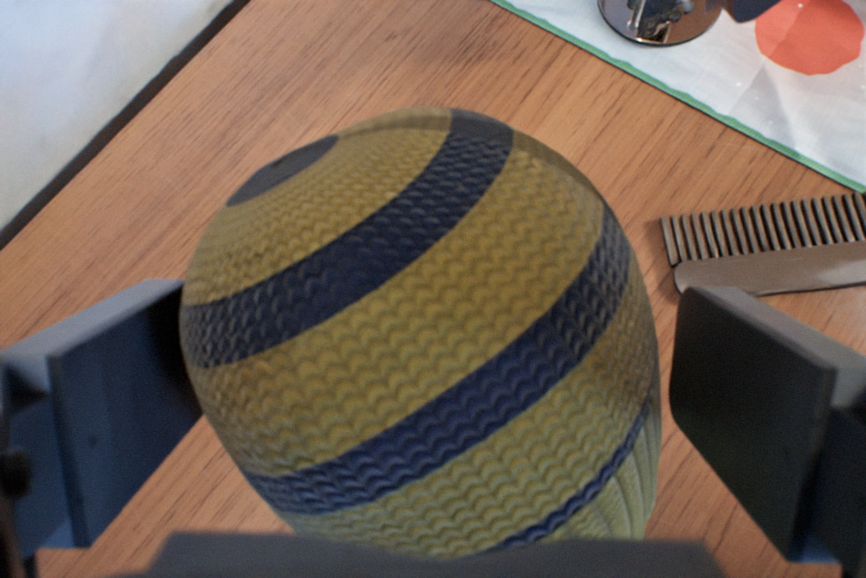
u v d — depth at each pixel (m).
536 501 0.077
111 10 0.304
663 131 0.287
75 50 0.300
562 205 0.078
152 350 0.081
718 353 0.083
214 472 0.256
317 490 0.074
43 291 0.292
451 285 0.070
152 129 0.317
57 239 0.301
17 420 0.058
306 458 0.071
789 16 0.300
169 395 0.087
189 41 0.350
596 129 0.291
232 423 0.075
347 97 0.311
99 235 0.299
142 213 0.301
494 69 0.308
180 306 0.090
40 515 0.061
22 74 0.287
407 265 0.070
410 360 0.070
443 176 0.076
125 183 0.307
